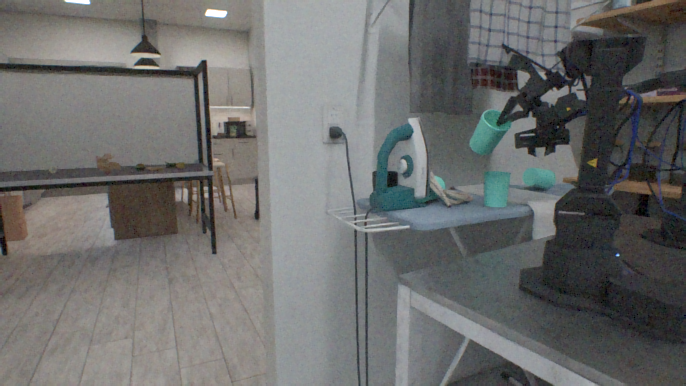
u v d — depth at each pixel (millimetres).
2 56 5534
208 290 2741
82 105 3588
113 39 6794
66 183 2957
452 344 1718
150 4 5928
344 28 1290
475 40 1034
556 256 716
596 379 500
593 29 1798
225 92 7387
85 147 3648
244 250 3610
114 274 3034
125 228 3963
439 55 1226
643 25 1625
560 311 660
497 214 1115
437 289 752
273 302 1337
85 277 2973
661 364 511
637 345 556
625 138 1880
